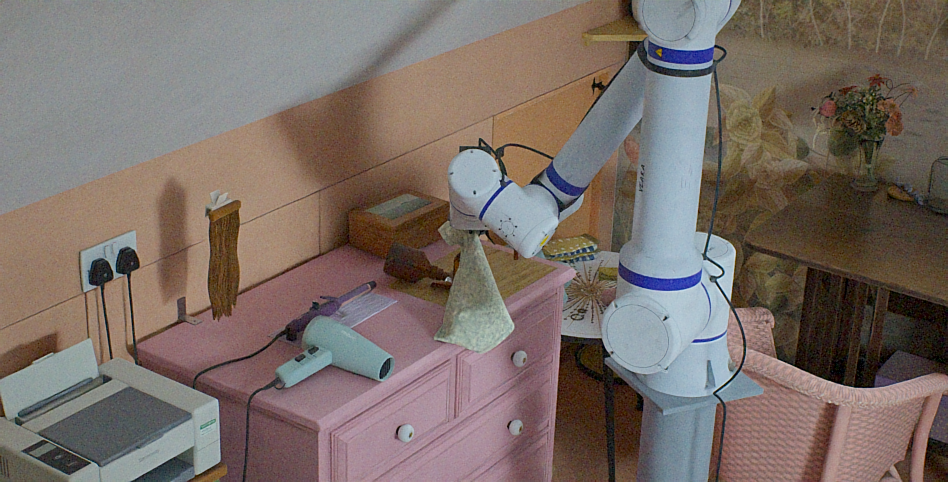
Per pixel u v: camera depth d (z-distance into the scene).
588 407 4.735
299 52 3.104
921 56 4.289
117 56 2.419
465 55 4.114
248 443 3.167
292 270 3.694
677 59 2.712
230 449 3.254
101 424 2.893
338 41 3.211
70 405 2.955
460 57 4.097
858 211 4.230
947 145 4.324
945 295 3.745
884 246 4.012
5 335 3.022
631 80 2.941
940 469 4.453
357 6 3.019
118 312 3.273
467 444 3.549
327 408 3.094
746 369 3.607
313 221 3.754
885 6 4.307
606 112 2.990
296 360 3.177
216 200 3.184
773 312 4.821
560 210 3.101
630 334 2.912
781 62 4.548
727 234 4.833
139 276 3.299
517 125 4.482
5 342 3.027
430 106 4.040
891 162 4.440
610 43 4.754
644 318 2.885
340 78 3.581
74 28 2.173
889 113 4.224
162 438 2.893
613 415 4.274
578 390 4.832
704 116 2.779
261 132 3.511
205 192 3.406
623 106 2.968
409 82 3.936
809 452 3.597
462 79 4.131
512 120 4.452
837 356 4.653
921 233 4.101
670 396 3.113
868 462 3.654
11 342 3.040
